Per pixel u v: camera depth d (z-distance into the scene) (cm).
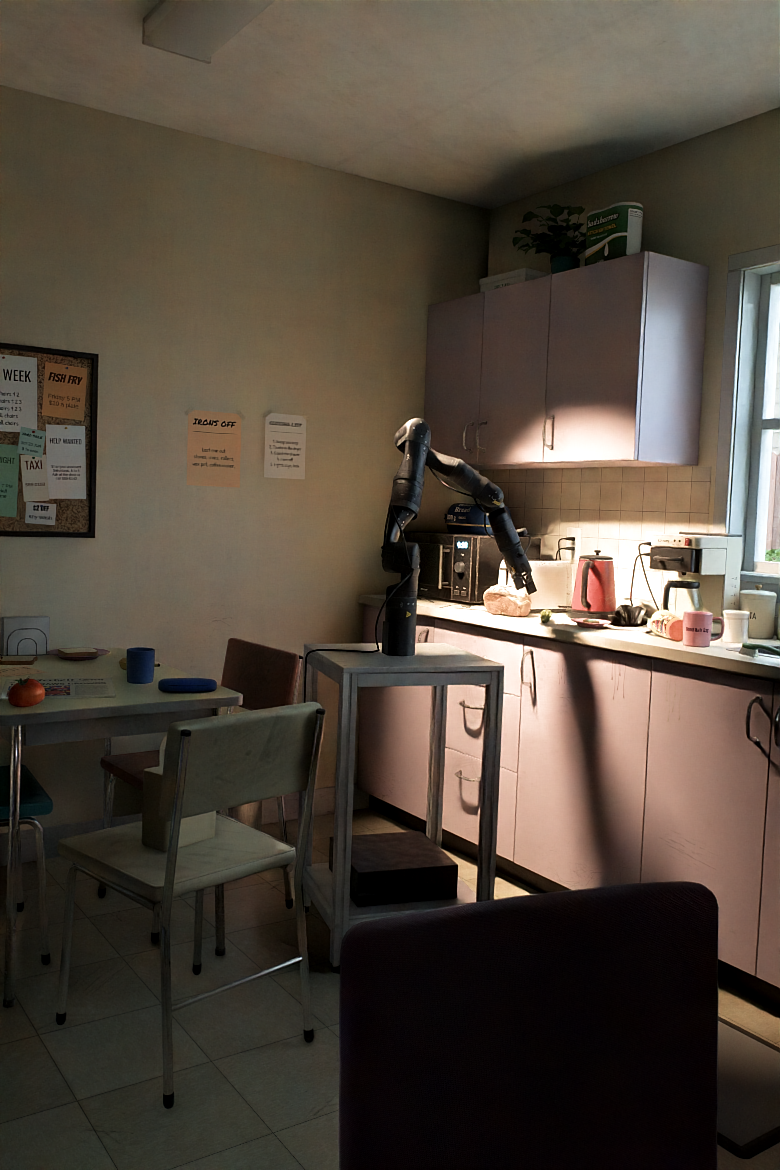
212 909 313.7
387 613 293.2
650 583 366.2
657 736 287.2
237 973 271.5
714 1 257.7
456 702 365.0
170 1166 191.7
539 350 368.3
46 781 351.7
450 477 314.9
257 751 221.0
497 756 283.3
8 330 333.5
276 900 322.7
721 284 340.2
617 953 97.0
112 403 354.6
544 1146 94.1
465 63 298.5
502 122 342.5
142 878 216.2
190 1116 207.5
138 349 358.4
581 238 394.9
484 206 436.9
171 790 206.6
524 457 375.4
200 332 370.8
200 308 370.2
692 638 284.9
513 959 93.2
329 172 395.6
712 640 286.3
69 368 344.4
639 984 97.6
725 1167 197.5
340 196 399.1
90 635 356.5
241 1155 195.7
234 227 375.2
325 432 403.3
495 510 321.8
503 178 399.5
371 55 295.6
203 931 297.3
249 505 387.1
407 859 292.6
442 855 297.1
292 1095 216.2
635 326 329.9
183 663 376.9
